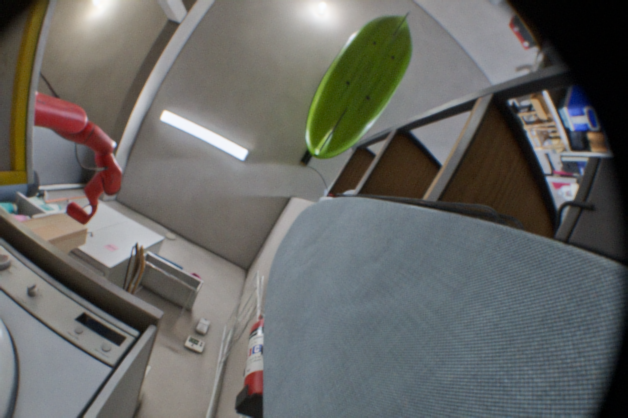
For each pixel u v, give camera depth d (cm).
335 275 28.7
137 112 182.6
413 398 10.7
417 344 12.6
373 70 120.1
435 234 15.2
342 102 134.2
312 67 183.3
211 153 222.5
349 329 20.6
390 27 104.3
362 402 14.2
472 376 8.1
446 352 10.3
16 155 20.3
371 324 18.0
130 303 45.4
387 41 108.3
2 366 16.7
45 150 132.7
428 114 48.3
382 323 16.8
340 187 118.0
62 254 42.1
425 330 12.6
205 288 190.5
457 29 130.8
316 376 21.3
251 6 148.8
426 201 32.6
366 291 21.0
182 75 182.7
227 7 148.1
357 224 29.4
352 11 148.6
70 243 54.4
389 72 120.7
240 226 257.9
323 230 41.2
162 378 93.9
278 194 243.4
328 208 44.6
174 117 198.1
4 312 24.5
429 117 48.6
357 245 26.9
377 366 14.9
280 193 243.0
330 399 17.5
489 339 8.1
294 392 23.3
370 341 17.1
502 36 95.2
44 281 36.4
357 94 129.1
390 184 78.3
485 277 9.8
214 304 177.2
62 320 33.2
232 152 217.6
